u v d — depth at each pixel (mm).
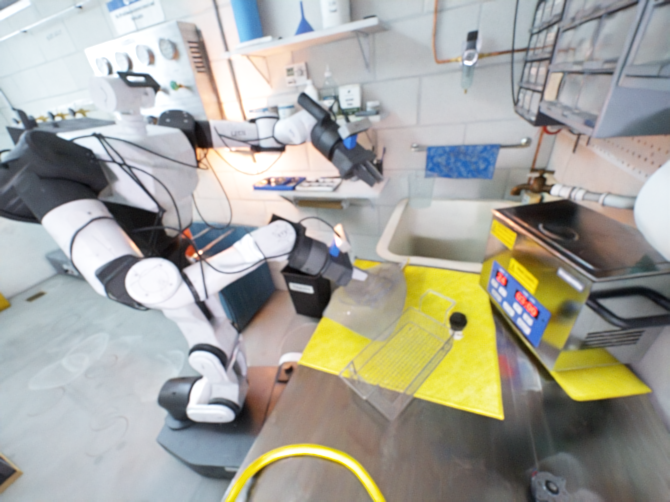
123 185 572
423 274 819
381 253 969
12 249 2678
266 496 408
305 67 1293
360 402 512
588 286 405
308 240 645
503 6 963
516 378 517
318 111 658
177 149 683
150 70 1520
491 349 574
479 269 826
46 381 1759
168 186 660
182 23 1348
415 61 1141
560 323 466
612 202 577
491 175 1171
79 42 1761
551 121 723
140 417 1474
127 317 2224
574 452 410
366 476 404
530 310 534
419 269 842
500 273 619
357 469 412
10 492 1239
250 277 1929
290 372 1357
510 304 598
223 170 1855
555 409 463
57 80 2020
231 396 1131
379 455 436
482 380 519
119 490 1196
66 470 1290
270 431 487
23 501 1203
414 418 477
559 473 391
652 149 524
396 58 1160
